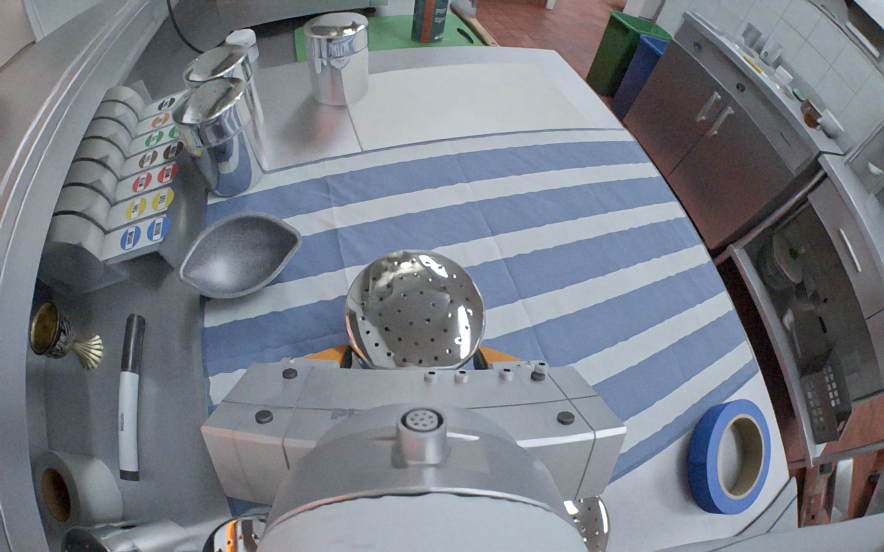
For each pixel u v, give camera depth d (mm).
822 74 865
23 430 58
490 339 267
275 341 243
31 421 138
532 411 111
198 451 195
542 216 328
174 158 269
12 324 68
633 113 1681
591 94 457
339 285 270
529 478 63
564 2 3100
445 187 328
